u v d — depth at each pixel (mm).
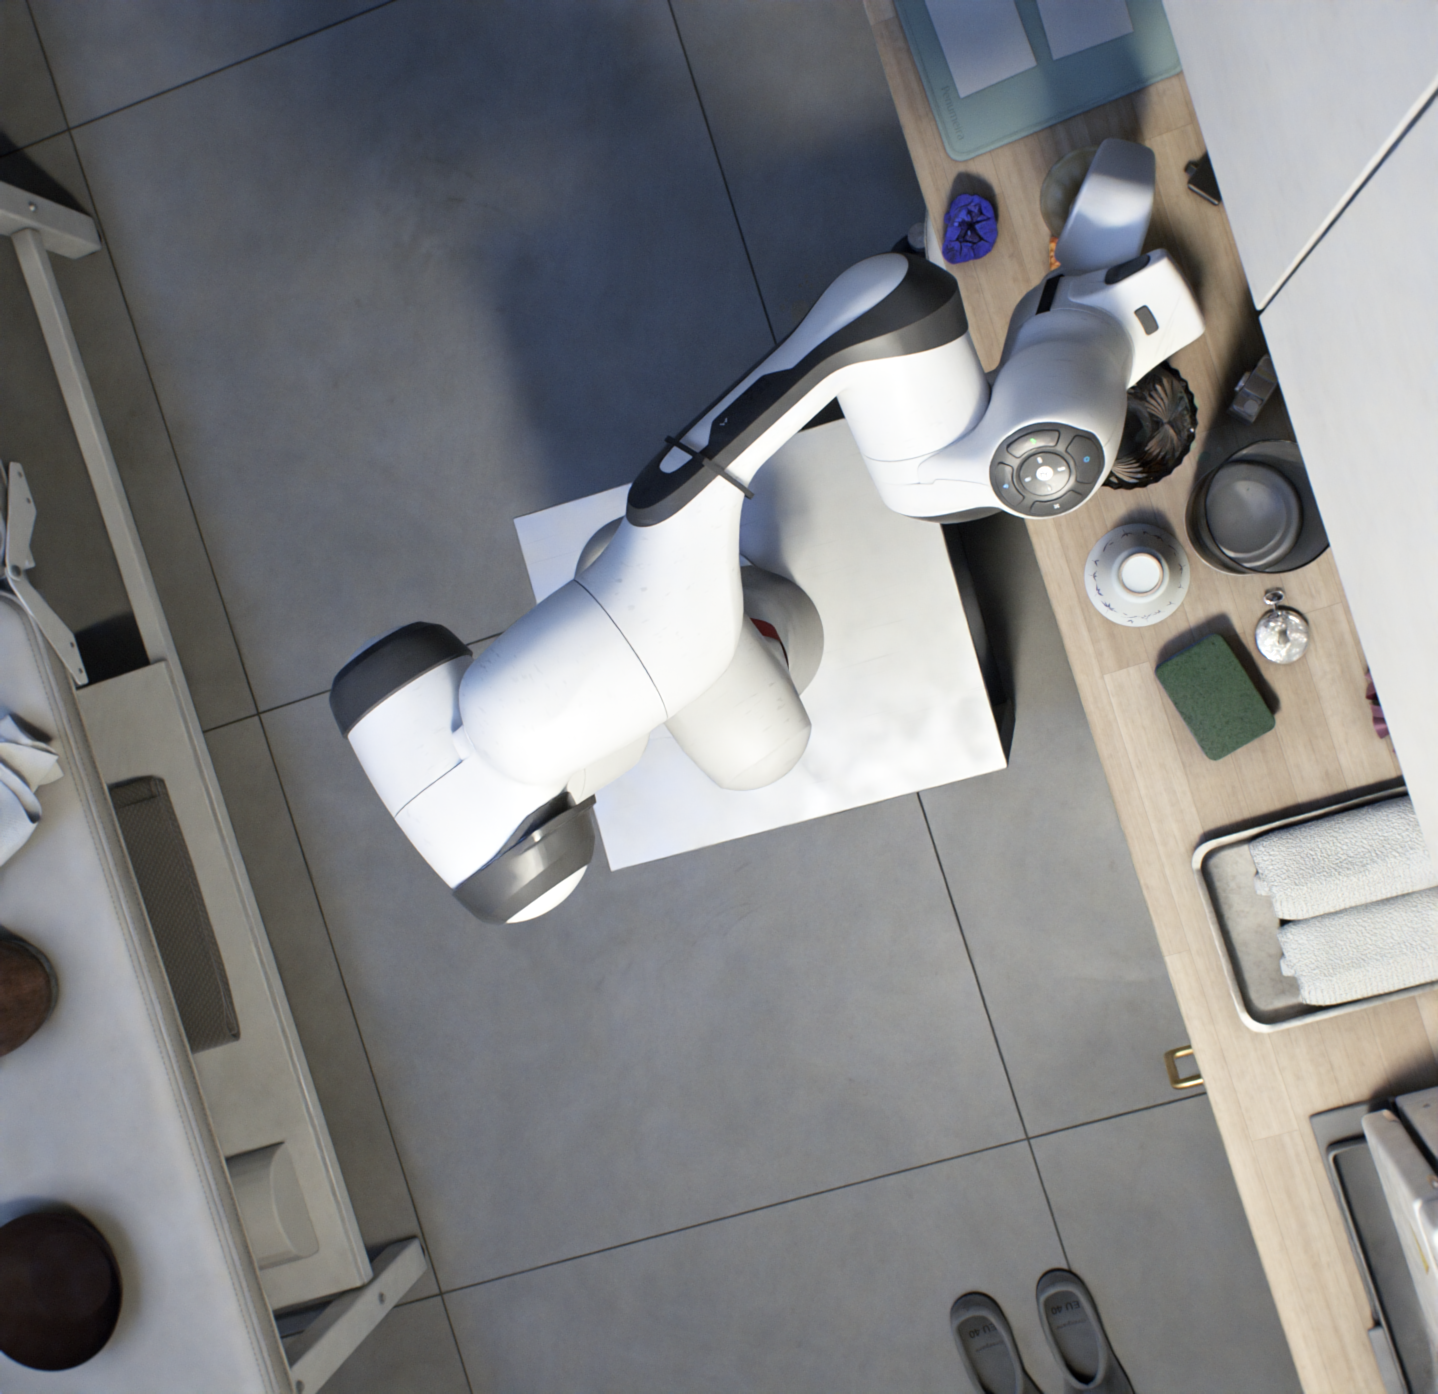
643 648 1107
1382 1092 1557
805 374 1112
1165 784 1571
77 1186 2043
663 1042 2572
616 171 2507
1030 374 1128
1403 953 1485
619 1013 2580
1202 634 1559
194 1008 2432
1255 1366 2462
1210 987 1576
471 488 2569
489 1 2522
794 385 1111
